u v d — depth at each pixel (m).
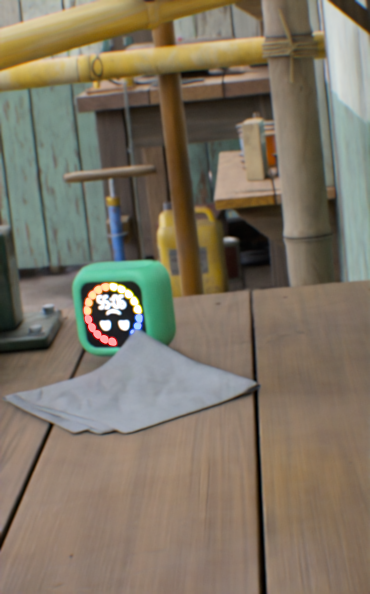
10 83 1.907
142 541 0.826
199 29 5.690
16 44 0.619
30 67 1.904
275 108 1.856
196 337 1.325
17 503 0.922
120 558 0.803
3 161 5.845
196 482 0.921
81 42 0.634
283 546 0.795
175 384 1.148
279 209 2.751
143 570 0.782
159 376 1.175
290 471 0.922
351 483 0.886
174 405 1.090
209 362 1.228
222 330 1.342
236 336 1.312
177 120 1.957
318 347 1.239
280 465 0.937
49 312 1.432
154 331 1.217
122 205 3.934
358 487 0.877
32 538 0.848
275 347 1.255
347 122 2.209
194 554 0.798
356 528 0.809
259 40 1.889
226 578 0.758
